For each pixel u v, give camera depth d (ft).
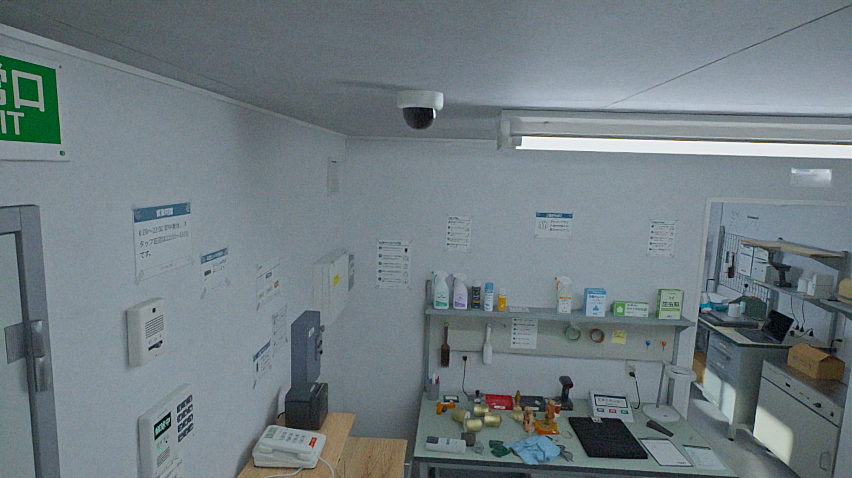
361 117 5.960
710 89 3.333
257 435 5.652
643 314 9.344
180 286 3.907
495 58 2.613
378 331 10.063
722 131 4.789
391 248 9.798
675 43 2.213
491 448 8.100
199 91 4.003
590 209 9.484
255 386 5.531
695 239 9.458
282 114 5.921
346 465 6.957
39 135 2.374
